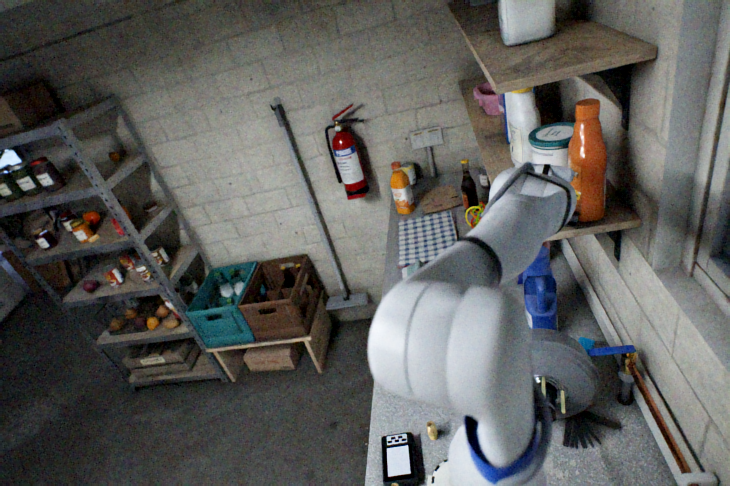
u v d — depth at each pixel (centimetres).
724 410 64.2
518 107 101.3
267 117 209.5
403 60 189.3
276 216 241.0
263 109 207.5
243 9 183.9
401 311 30.8
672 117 65.7
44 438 265.5
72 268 403.0
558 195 50.7
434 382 28.9
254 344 240.5
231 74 199.6
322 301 270.5
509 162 114.4
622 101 79.5
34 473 244.6
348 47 188.4
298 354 262.9
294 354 257.9
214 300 263.2
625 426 93.4
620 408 96.8
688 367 73.2
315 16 182.8
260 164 224.0
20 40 200.0
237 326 234.3
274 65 195.6
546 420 36.2
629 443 90.3
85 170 188.9
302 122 209.3
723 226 67.5
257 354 258.9
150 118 215.5
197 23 188.7
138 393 276.7
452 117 201.1
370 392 229.9
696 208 71.0
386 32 183.7
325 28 185.0
